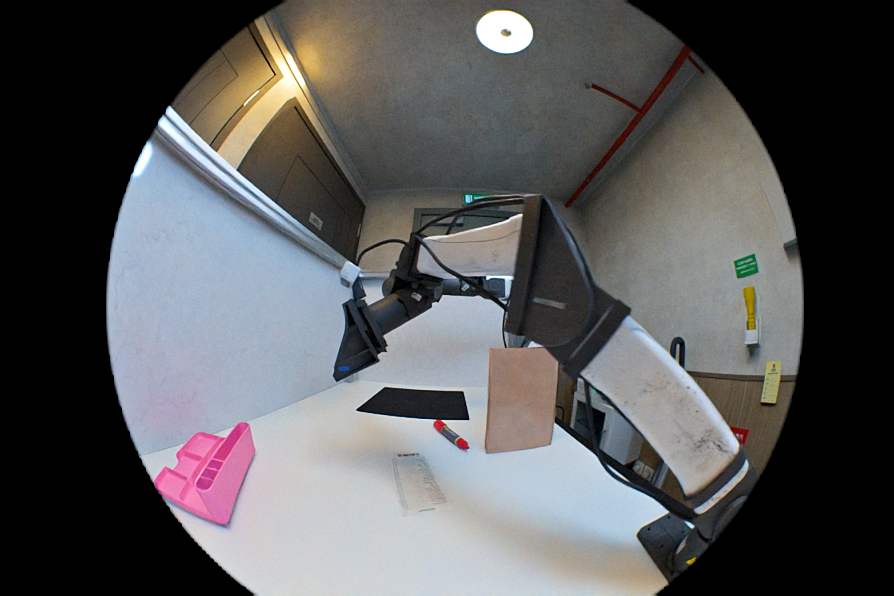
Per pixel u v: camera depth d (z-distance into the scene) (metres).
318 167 0.766
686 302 0.581
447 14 0.226
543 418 0.381
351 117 0.774
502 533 0.151
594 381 0.120
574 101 0.612
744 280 0.223
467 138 1.023
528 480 0.261
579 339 0.128
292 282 0.519
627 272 1.042
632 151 0.754
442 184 1.502
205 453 0.101
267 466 0.185
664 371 0.084
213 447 0.125
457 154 1.169
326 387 0.702
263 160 0.415
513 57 0.441
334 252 0.705
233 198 0.239
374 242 1.469
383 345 0.296
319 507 0.153
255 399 0.334
